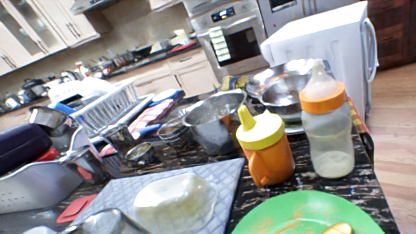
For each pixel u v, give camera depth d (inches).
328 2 78.44
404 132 63.75
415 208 45.17
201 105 20.11
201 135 16.87
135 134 25.92
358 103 58.44
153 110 33.12
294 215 10.88
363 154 13.00
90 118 33.53
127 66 118.70
